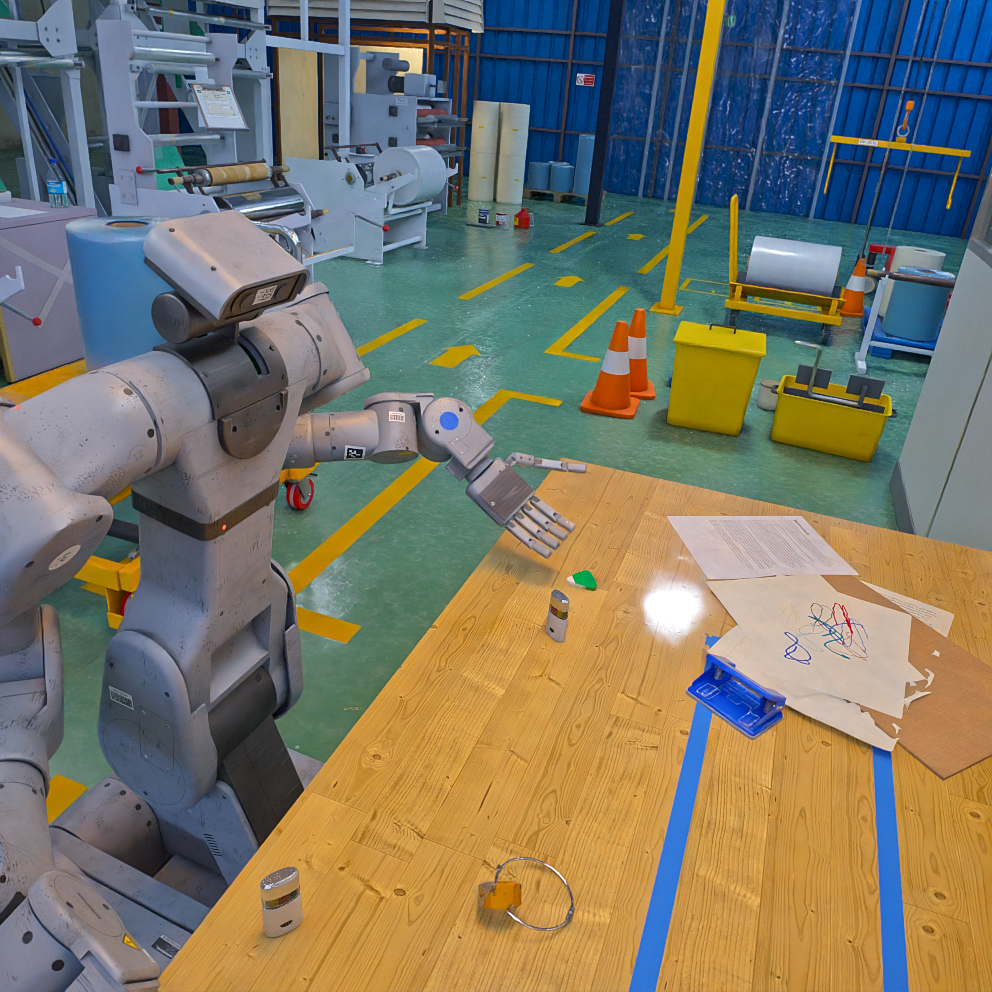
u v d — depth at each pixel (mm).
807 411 3751
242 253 712
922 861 841
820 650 1160
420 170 6662
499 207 10816
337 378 964
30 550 588
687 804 892
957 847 860
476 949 722
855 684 1094
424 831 835
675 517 1510
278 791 1044
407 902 759
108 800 1263
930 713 1052
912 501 3038
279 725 1955
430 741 951
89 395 648
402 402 1228
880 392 3581
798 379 3714
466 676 1061
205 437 738
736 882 804
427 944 722
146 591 875
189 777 901
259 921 729
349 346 988
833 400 3664
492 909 759
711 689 1058
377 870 788
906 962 735
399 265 6922
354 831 828
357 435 1202
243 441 781
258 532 885
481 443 1220
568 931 744
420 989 684
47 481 612
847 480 3531
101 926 564
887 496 3411
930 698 1079
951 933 765
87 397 647
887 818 891
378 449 1207
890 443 3980
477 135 10861
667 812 880
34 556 593
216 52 4593
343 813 847
